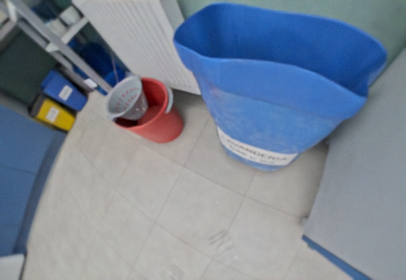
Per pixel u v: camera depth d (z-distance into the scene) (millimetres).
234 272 503
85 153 949
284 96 191
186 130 826
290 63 333
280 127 273
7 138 576
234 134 380
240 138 381
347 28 165
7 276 485
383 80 248
